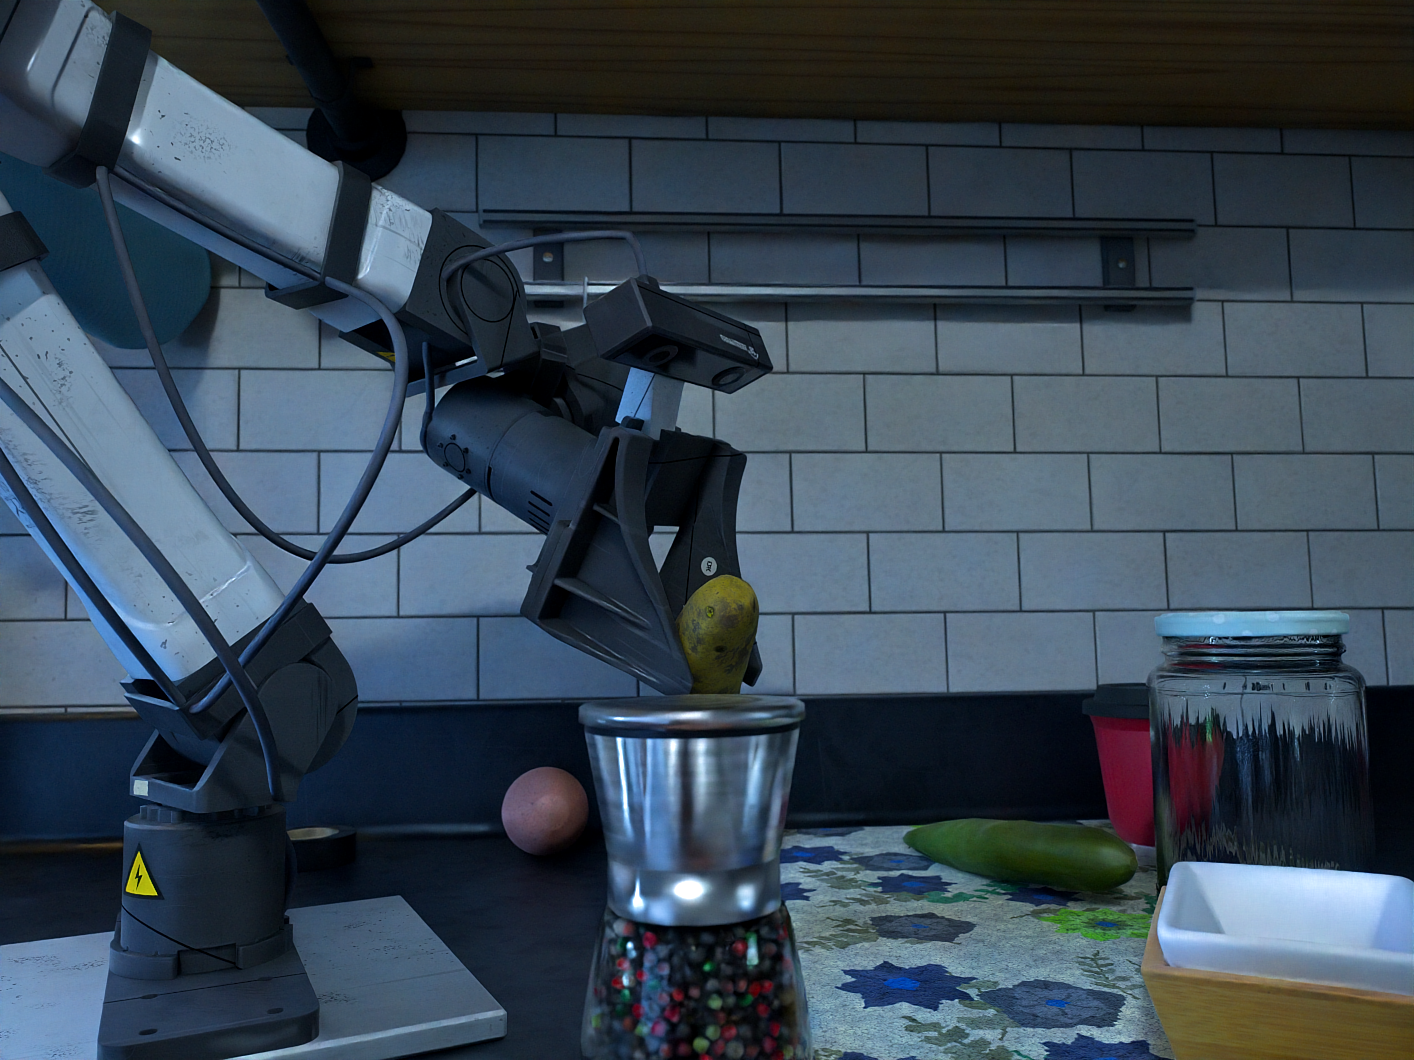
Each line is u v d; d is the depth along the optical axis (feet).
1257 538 2.933
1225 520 2.931
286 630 1.476
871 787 2.720
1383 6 2.424
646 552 1.580
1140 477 2.923
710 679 1.601
